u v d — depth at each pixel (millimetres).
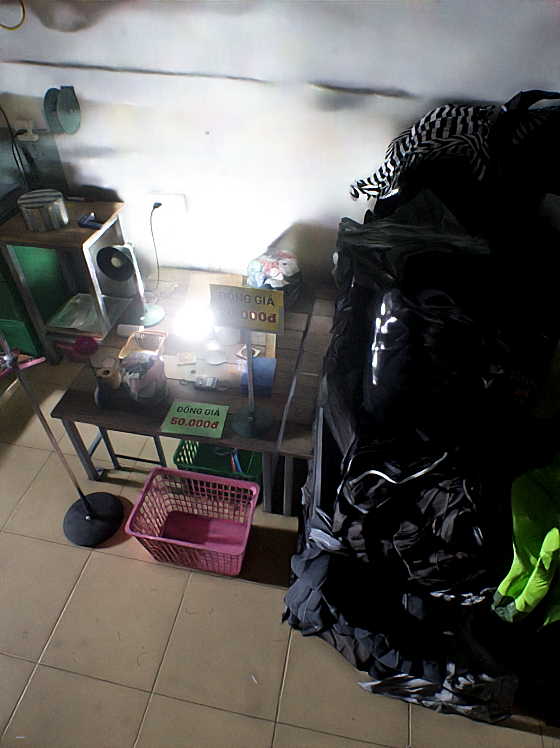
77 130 1927
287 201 2101
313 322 2102
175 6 1670
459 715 1398
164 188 2168
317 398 1639
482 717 1361
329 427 1545
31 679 1457
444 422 1310
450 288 1438
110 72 1865
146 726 1374
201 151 2019
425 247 1372
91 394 1766
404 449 1315
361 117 1811
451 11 1533
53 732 1356
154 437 1828
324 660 1512
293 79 1765
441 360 1133
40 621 1587
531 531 1197
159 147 2041
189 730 1368
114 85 1897
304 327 2075
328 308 2181
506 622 1219
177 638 1557
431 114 1709
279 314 1324
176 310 2161
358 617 1261
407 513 1196
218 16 1669
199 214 2226
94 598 1648
